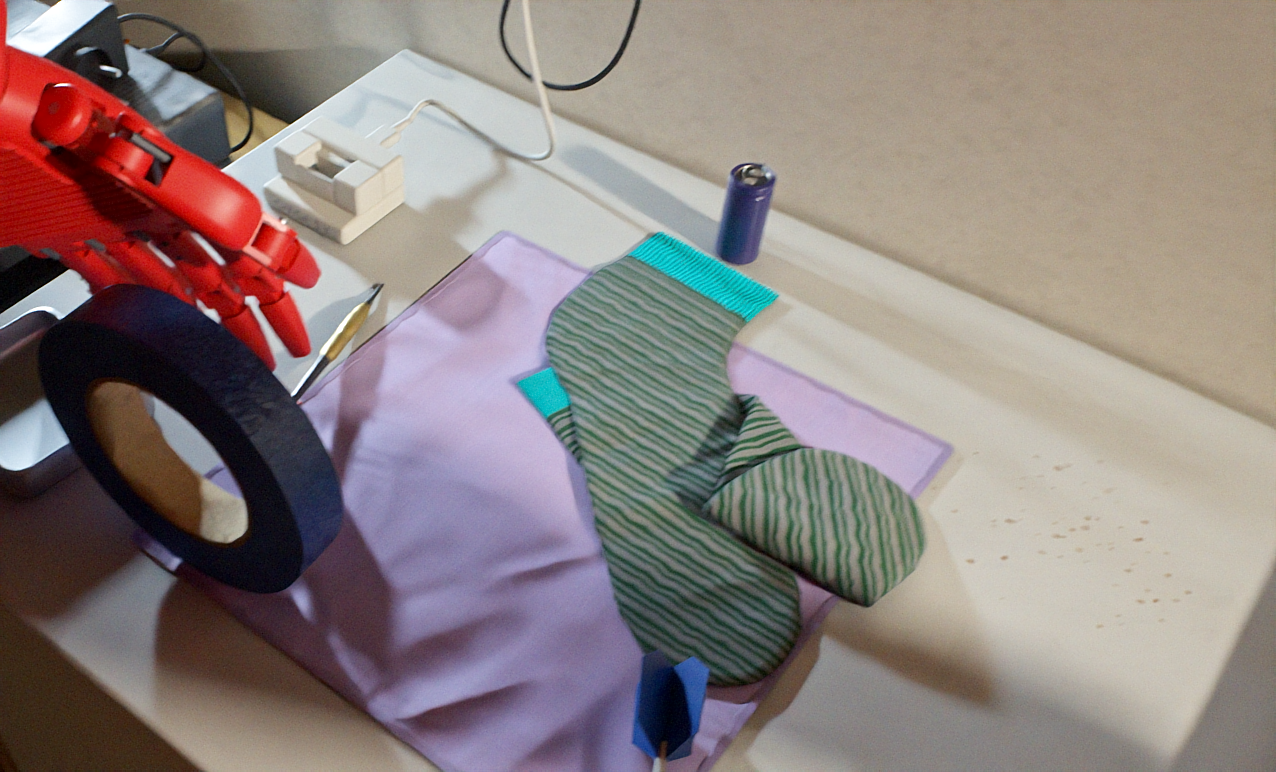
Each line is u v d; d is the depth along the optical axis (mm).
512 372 602
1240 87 504
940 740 475
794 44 621
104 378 462
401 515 546
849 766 468
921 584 521
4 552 537
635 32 677
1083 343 611
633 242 664
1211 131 521
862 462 556
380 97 753
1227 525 538
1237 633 503
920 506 547
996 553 530
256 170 708
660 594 514
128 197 410
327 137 677
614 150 716
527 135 727
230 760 472
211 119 752
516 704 484
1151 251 568
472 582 522
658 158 717
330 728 480
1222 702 484
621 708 483
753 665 492
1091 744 473
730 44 644
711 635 501
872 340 614
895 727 478
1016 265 615
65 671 516
